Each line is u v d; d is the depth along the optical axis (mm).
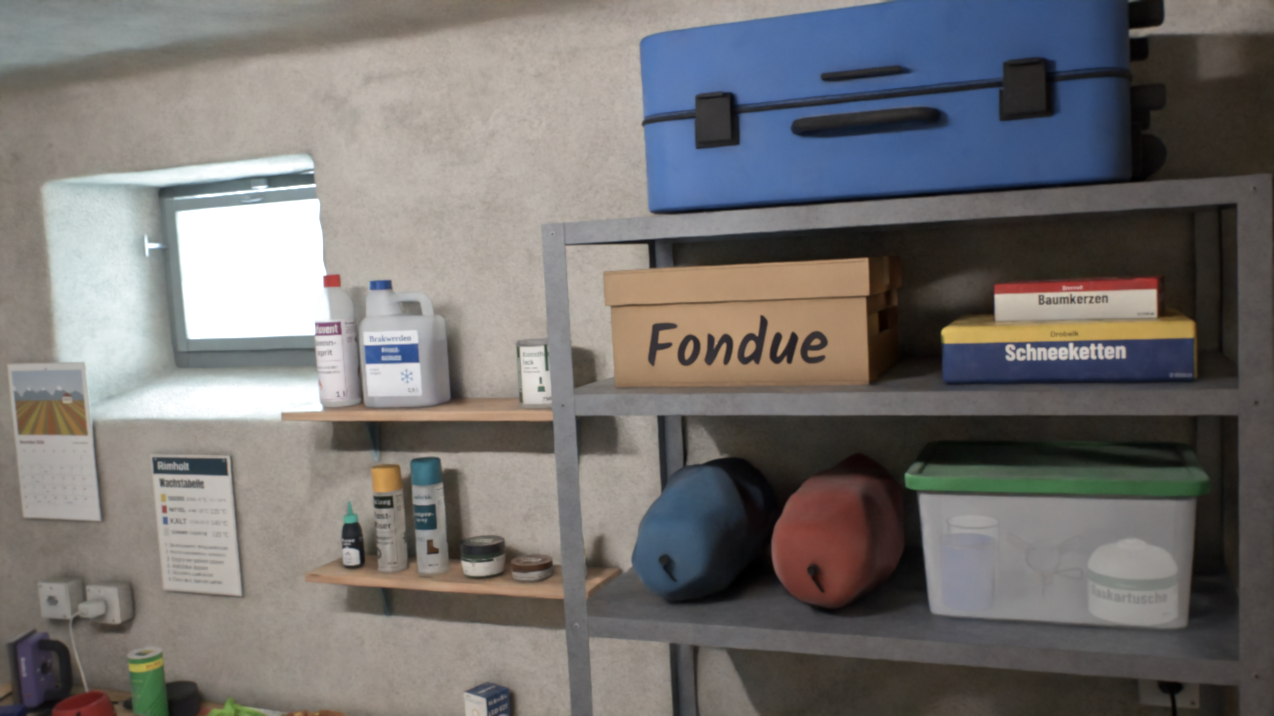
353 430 2244
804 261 1485
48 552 2593
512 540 2141
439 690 2233
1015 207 1318
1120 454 1548
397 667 2268
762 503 1742
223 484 2366
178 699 2331
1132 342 1344
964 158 1345
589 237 1520
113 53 2115
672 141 1477
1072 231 1721
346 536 2140
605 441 2043
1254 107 1612
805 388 1476
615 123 1971
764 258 1900
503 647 2174
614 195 1987
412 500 2217
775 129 1425
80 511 2527
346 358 2081
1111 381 1360
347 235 2207
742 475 1750
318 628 2325
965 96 1338
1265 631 1264
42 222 2499
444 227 2119
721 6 1876
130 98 2368
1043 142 1311
